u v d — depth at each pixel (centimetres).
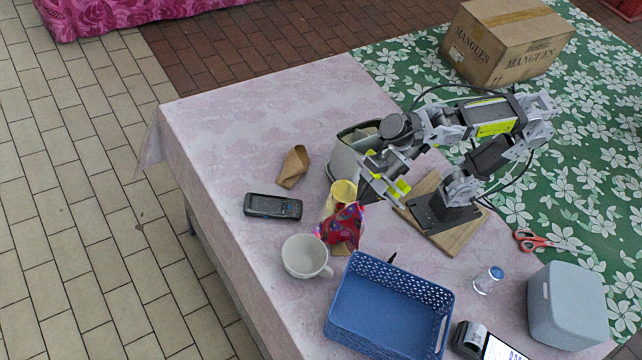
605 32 213.5
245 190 127.6
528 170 150.9
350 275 116.6
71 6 247.5
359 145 124.3
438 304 116.9
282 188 130.2
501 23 160.5
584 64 194.4
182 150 133.8
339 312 110.3
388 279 113.0
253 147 137.3
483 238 131.7
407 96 162.8
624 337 120.1
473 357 106.1
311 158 138.6
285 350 115.0
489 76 163.1
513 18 163.9
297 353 106.2
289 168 129.5
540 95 100.5
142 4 269.0
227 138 137.7
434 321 111.6
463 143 153.4
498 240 132.1
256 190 128.3
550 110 97.5
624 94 186.0
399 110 158.0
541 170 151.8
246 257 115.8
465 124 101.2
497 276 114.3
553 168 153.4
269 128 142.9
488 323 116.1
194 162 130.4
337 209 123.6
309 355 103.9
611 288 128.6
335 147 125.3
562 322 106.6
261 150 137.2
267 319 119.2
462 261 125.8
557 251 133.1
